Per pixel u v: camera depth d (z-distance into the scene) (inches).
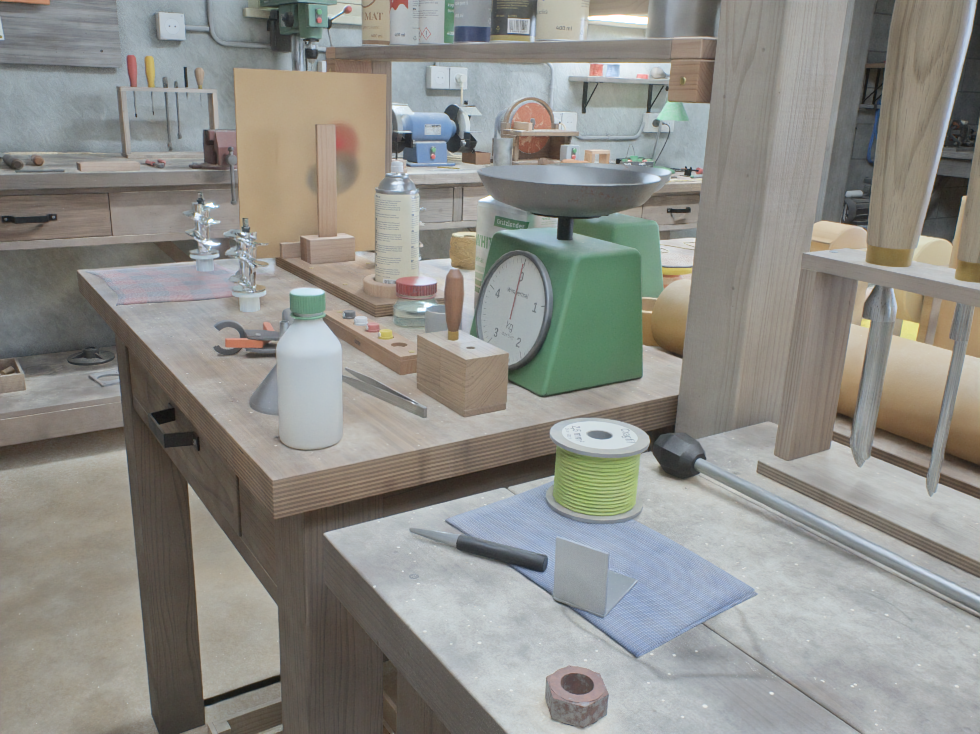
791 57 30.70
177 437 42.82
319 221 57.48
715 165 33.57
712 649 20.57
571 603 21.91
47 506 96.87
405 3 53.20
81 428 106.45
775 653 20.54
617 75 158.32
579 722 17.83
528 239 38.41
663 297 46.17
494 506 26.86
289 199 58.14
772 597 22.80
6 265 117.50
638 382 38.94
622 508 26.29
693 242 81.96
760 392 34.94
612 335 37.59
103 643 74.24
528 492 27.84
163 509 58.97
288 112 56.30
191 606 62.08
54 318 122.48
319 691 33.63
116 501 98.52
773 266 33.26
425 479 31.60
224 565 86.55
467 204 128.78
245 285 46.99
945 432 26.23
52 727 64.68
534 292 37.23
